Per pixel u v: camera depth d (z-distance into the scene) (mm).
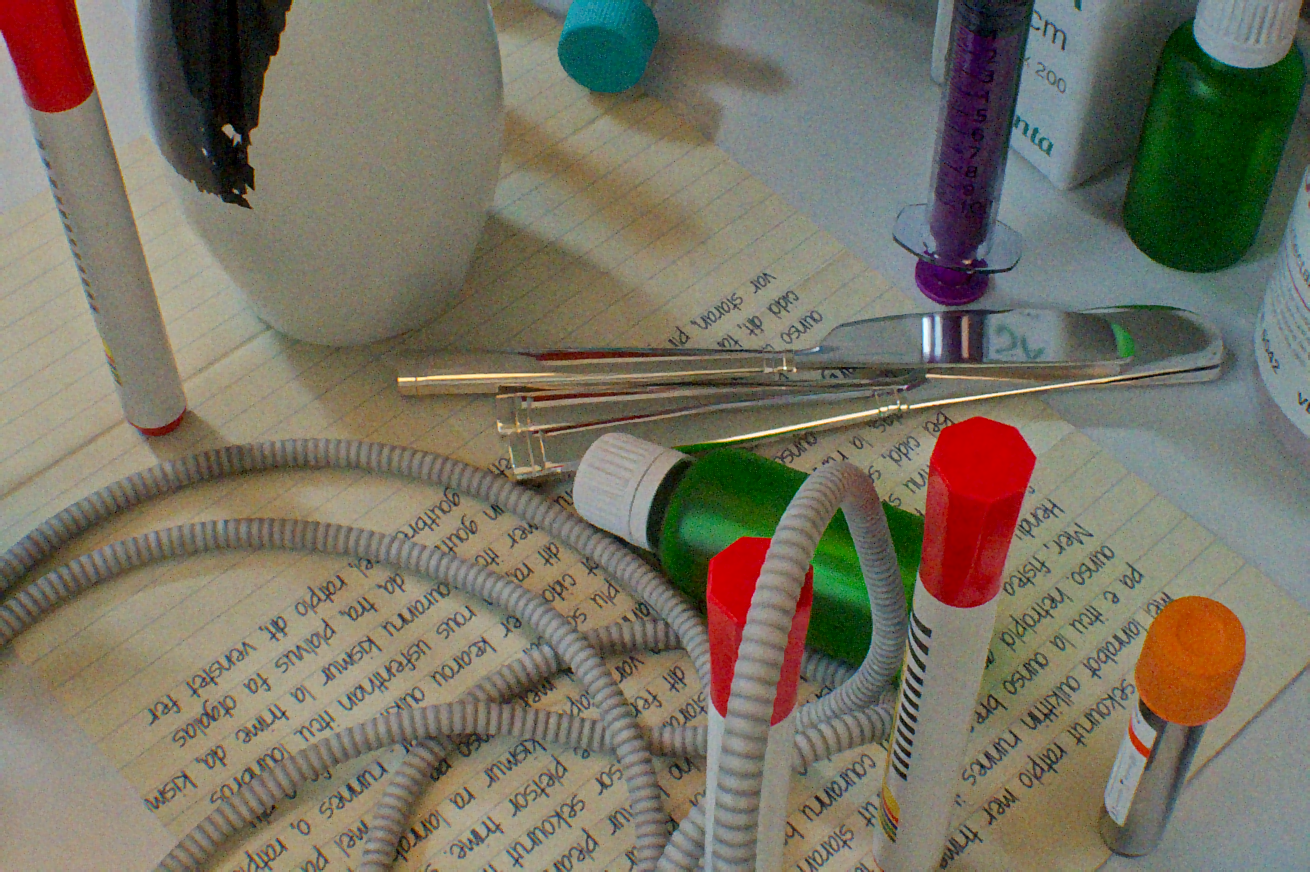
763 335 515
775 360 499
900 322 508
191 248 529
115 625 462
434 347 511
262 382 503
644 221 537
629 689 454
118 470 487
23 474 486
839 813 437
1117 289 527
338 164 448
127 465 488
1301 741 450
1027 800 440
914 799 396
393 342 512
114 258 443
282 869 427
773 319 518
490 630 463
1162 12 511
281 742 445
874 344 503
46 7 390
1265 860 433
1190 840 436
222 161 450
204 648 459
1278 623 467
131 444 492
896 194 546
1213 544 480
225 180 454
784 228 537
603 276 526
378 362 508
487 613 465
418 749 437
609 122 559
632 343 513
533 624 452
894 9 589
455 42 451
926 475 490
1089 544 479
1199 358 508
